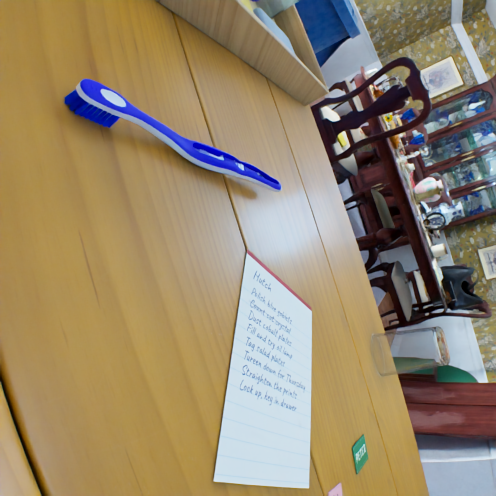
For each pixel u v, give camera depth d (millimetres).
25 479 91
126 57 193
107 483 113
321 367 291
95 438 115
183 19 268
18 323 106
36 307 113
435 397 2010
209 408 167
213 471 156
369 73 2401
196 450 152
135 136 181
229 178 253
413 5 3209
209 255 205
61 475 101
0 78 122
